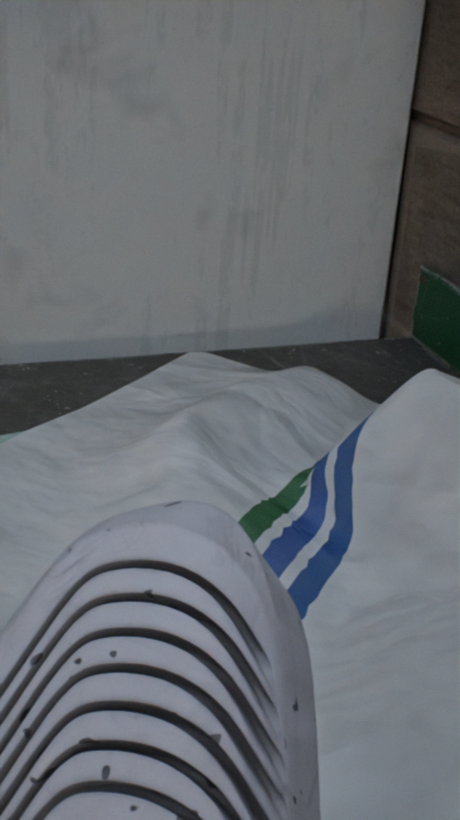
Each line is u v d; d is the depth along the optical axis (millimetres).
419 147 778
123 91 699
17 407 642
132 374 699
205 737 89
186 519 99
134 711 91
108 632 95
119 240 746
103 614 95
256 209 770
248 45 712
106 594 96
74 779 87
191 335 800
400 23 741
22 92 678
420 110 773
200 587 93
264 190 765
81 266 745
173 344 798
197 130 728
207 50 705
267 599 96
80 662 93
